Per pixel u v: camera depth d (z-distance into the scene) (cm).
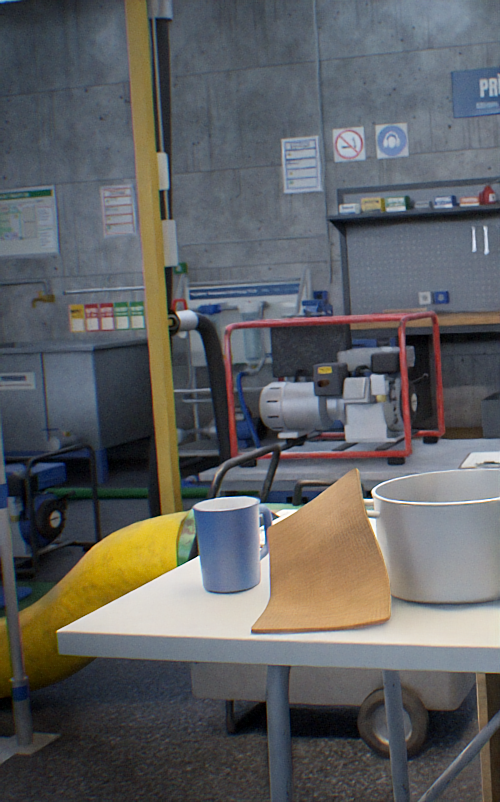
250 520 128.9
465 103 653.4
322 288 684.9
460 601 118.9
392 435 428.4
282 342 447.0
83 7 708.3
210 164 696.0
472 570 118.7
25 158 726.9
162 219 433.1
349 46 668.5
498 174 653.4
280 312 679.3
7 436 649.4
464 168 657.9
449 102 656.8
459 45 652.7
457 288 660.6
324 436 459.1
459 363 668.2
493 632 109.4
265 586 130.6
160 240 420.5
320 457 408.2
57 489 592.8
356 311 676.7
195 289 691.5
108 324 427.0
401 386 421.1
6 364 645.6
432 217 660.8
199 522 128.1
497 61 648.2
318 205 681.2
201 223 700.6
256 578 130.2
